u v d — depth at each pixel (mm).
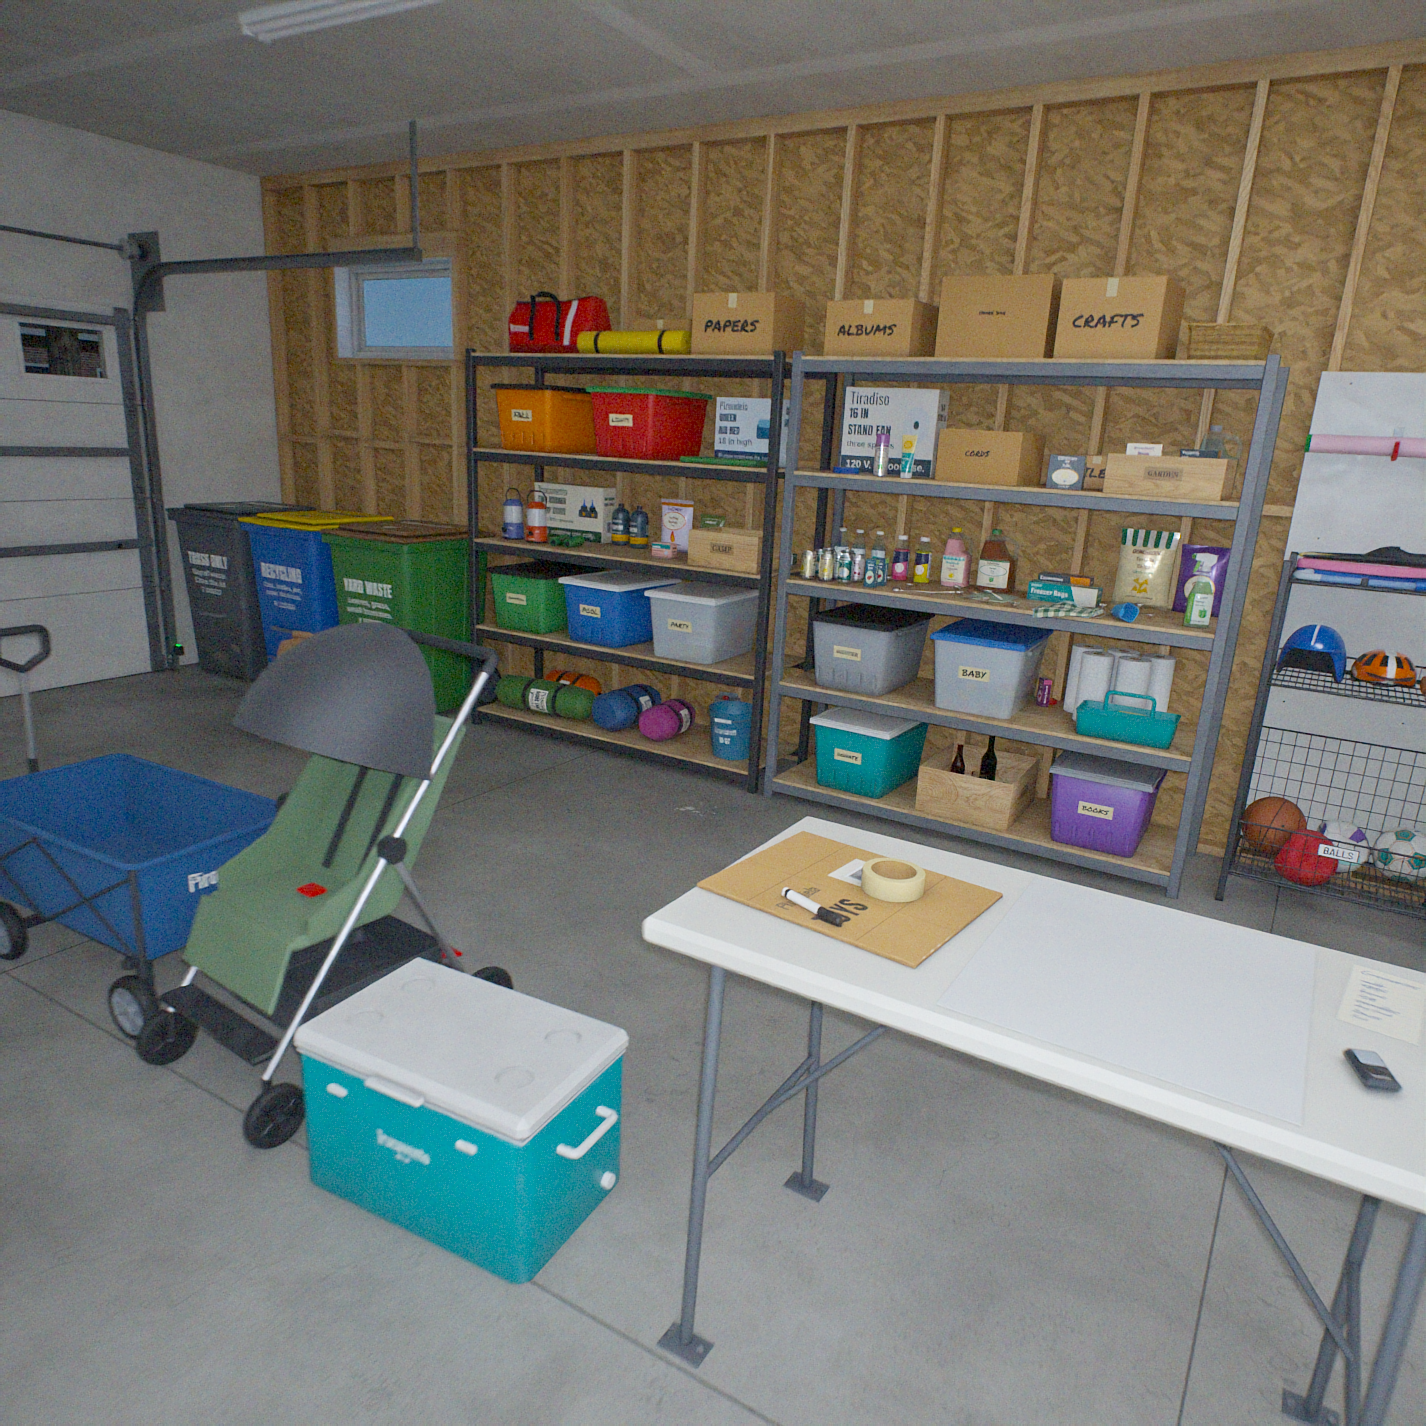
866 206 4618
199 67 4421
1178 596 4094
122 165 5760
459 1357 1840
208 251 6264
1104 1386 1850
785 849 1938
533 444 5083
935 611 4148
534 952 3260
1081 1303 2028
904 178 4507
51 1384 1750
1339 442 3671
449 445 6223
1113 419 4276
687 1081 2655
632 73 4210
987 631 4300
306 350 6693
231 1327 1876
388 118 5033
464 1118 1963
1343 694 3557
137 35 4074
